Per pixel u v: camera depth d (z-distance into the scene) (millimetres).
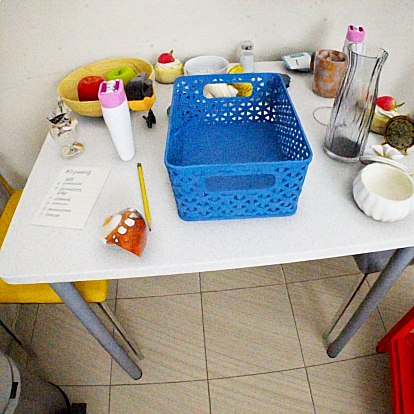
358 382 1002
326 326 1145
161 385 1029
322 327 1144
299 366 1055
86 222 522
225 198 478
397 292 1215
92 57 862
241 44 797
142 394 1009
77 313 643
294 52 909
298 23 844
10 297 731
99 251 483
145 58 885
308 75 840
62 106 621
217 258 469
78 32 803
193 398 999
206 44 873
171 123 503
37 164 630
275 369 1053
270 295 1242
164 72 800
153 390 1018
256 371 1052
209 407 979
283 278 1288
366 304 774
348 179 567
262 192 470
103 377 1046
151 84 634
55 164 627
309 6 808
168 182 576
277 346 1107
